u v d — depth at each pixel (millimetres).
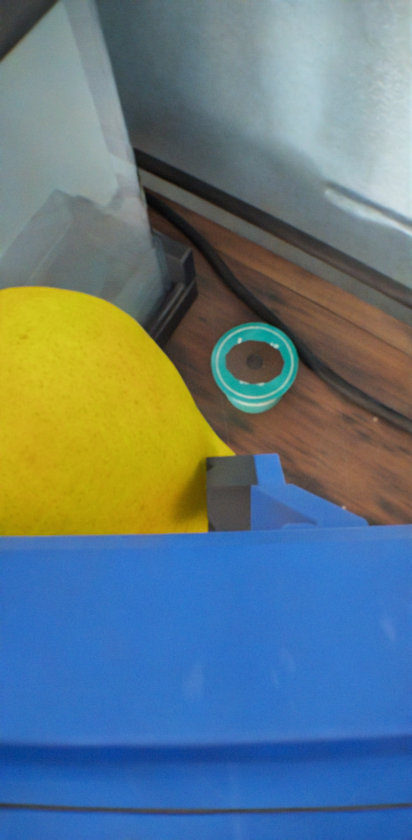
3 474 106
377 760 54
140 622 69
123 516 116
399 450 371
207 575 77
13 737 54
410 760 54
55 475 108
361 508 363
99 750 54
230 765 54
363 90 305
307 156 373
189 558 81
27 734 55
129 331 125
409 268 410
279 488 118
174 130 427
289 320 399
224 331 399
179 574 77
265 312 393
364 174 358
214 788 52
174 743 54
